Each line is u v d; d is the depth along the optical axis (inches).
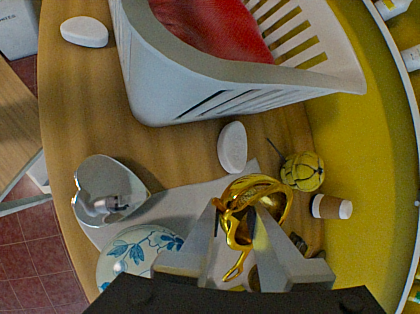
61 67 10.40
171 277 2.00
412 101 5.02
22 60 39.18
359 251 12.29
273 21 10.72
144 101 7.46
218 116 12.14
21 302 35.06
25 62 39.46
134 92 7.81
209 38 11.81
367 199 11.62
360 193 12.33
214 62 3.34
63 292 39.07
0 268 34.54
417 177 6.72
